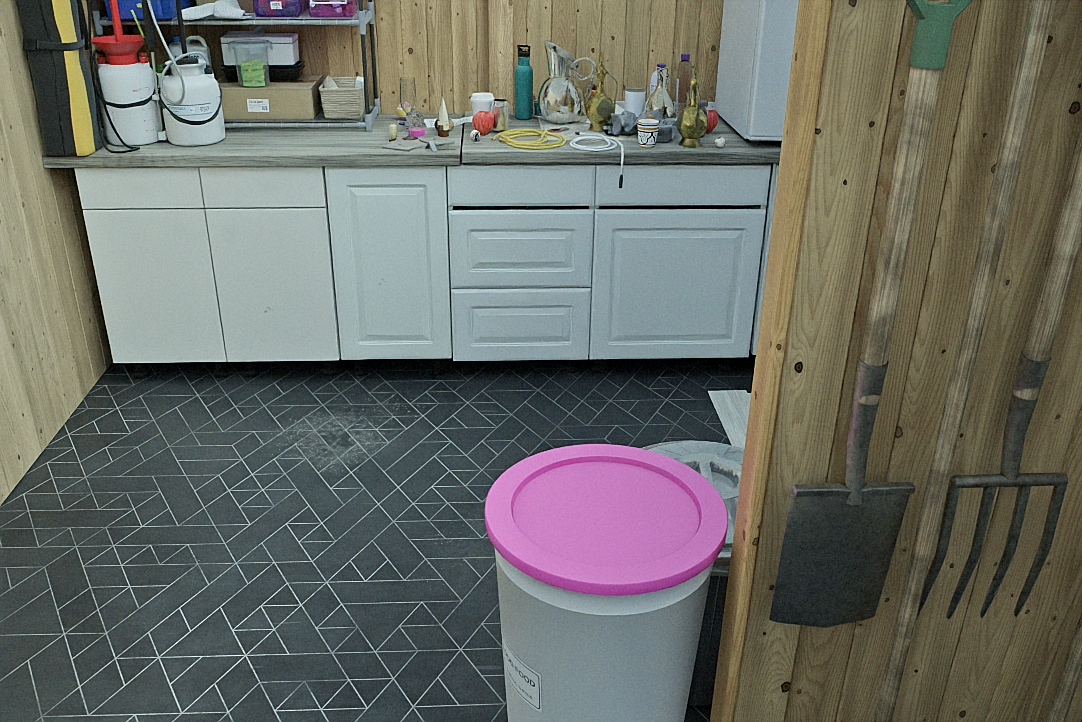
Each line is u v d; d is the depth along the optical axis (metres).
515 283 3.529
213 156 3.235
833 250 1.345
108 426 3.356
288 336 3.568
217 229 3.370
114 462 3.146
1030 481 1.446
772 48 3.237
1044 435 1.506
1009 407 1.419
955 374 1.342
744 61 3.418
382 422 3.412
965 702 1.760
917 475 1.526
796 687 1.716
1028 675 1.741
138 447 3.233
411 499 2.983
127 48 3.216
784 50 3.243
